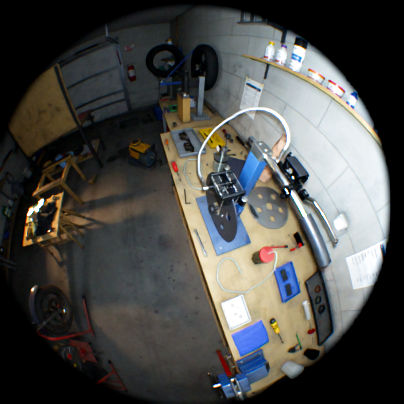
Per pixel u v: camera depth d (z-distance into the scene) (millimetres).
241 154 1031
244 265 648
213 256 673
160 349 989
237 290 589
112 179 2039
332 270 493
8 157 1254
